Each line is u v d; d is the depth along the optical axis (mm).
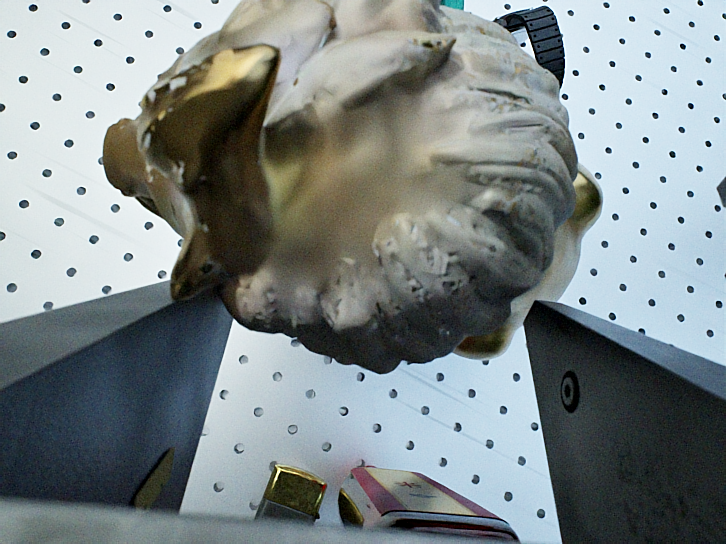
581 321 104
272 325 89
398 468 342
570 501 99
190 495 321
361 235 80
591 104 424
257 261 80
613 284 393
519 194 87
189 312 94
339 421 343
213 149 66
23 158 349
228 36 78
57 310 74
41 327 65
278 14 76
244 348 344
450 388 358
